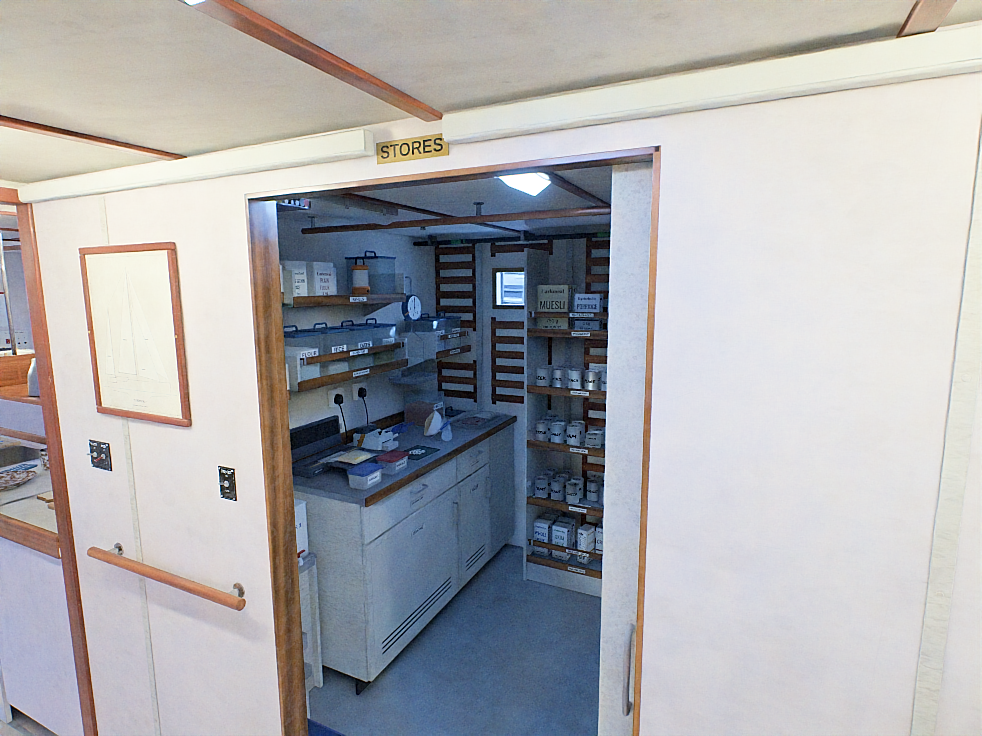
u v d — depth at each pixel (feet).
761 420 2.680
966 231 2.243
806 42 2.322
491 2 1.972
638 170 2.964
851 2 1.993
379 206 6.776
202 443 4.621
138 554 5.256
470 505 9.994
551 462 11.426
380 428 10.486
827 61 2.289
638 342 3.087
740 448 2.739
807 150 2.448
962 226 2.247
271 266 4.371
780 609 2.757
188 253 4.380
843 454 2.544
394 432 10.361
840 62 2.270
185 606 5.048
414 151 3.330
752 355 2.659
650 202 2.958
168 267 4.432
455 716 7.300
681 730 3.075
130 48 2.324
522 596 10.099
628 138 2.779
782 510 2.692
